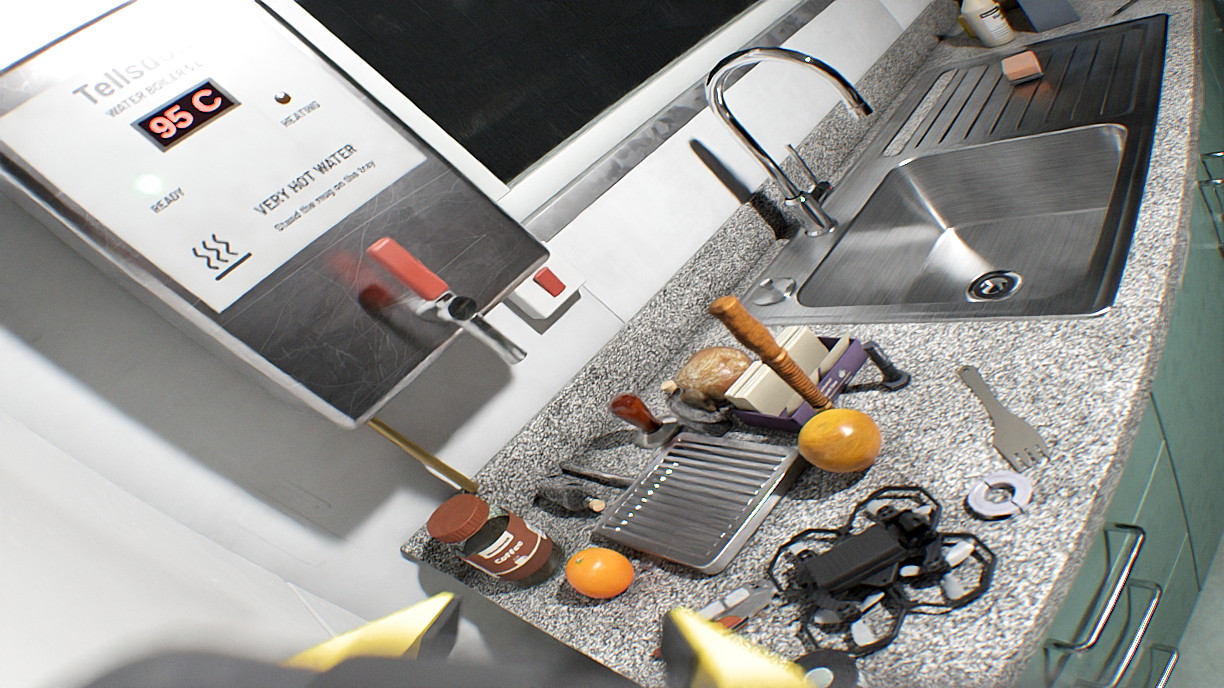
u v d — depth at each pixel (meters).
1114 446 0.470
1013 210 1.037
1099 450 0.476
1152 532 0.610
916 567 0.484
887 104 1.329
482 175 0.904
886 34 1.389
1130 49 0.938
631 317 0.990
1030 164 0.950
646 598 0.634
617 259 0.982
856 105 0.810
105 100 0.485
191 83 0.520
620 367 0.956
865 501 0.570
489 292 0.652
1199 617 0.879
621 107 1.025
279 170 0.557
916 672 0.416
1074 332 0.591
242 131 0.542
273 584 0.636
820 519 0.599
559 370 0.928
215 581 0.504
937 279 1.048
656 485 0.769
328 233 0.578
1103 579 0.526
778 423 0.721
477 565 0.717
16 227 0.613
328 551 0.762
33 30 0.612
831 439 0.578
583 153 0.985
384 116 0.605
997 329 0.661
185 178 0.519
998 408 0.577
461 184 0.641
